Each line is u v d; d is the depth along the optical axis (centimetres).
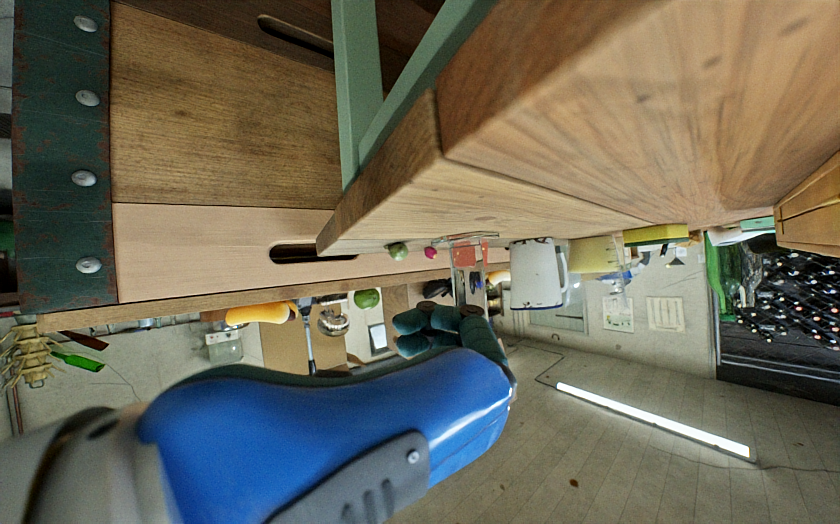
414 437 5.5
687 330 209.0
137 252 23.6
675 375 210.9
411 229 17.9
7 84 61.1
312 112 35.8
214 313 46.9
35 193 19.2
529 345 345.6
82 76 21.0
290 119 33.8
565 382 230.0
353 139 26.5
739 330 177.1
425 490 6.1
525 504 114.6
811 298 145.4
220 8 28.6
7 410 136.2
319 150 36.3
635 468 124.7
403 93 16.8
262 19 32.2
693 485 109.1
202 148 27.5
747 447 117.6
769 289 151.0
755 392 168.4
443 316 13.3
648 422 155.8
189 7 26.6
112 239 22.3
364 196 12.1
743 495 99.6
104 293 21.7
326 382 6.4
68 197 20.5
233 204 29.3
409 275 45.0
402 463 5.2
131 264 23.3
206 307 27.1
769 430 132.1
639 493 110.4
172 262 25.4
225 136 29.0
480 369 7.5
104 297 21.7
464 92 5.4
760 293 154.5
